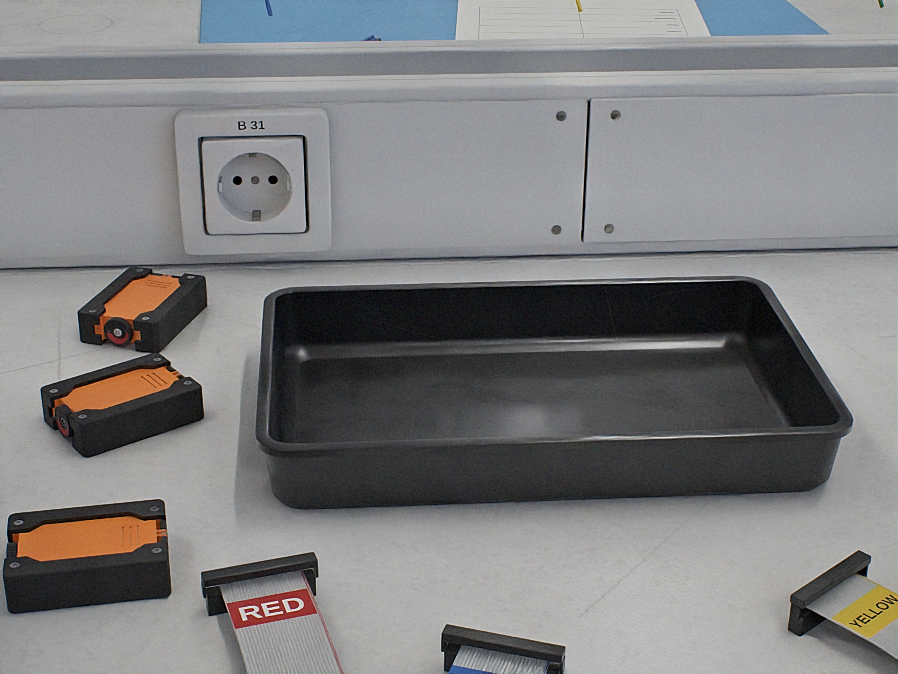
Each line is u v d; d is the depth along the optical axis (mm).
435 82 827
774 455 634
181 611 574
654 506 640
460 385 729
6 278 841
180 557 605
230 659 549
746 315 765
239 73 880
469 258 871
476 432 689
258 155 828
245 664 533
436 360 751
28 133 813
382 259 868
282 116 810
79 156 821
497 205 852
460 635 535
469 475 628
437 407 709
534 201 852
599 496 640
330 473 622
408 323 756
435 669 544
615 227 863
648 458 630
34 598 569
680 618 572
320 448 612
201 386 696
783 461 636
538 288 755
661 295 761
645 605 579
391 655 551
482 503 641
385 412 705
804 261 869
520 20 1313
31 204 831
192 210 830
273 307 729
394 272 851
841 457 676
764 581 593
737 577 595
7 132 812
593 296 758
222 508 637
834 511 638
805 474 641
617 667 546
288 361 746
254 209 842
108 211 836
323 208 835
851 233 876
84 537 590
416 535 620
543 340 763
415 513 634
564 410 708
